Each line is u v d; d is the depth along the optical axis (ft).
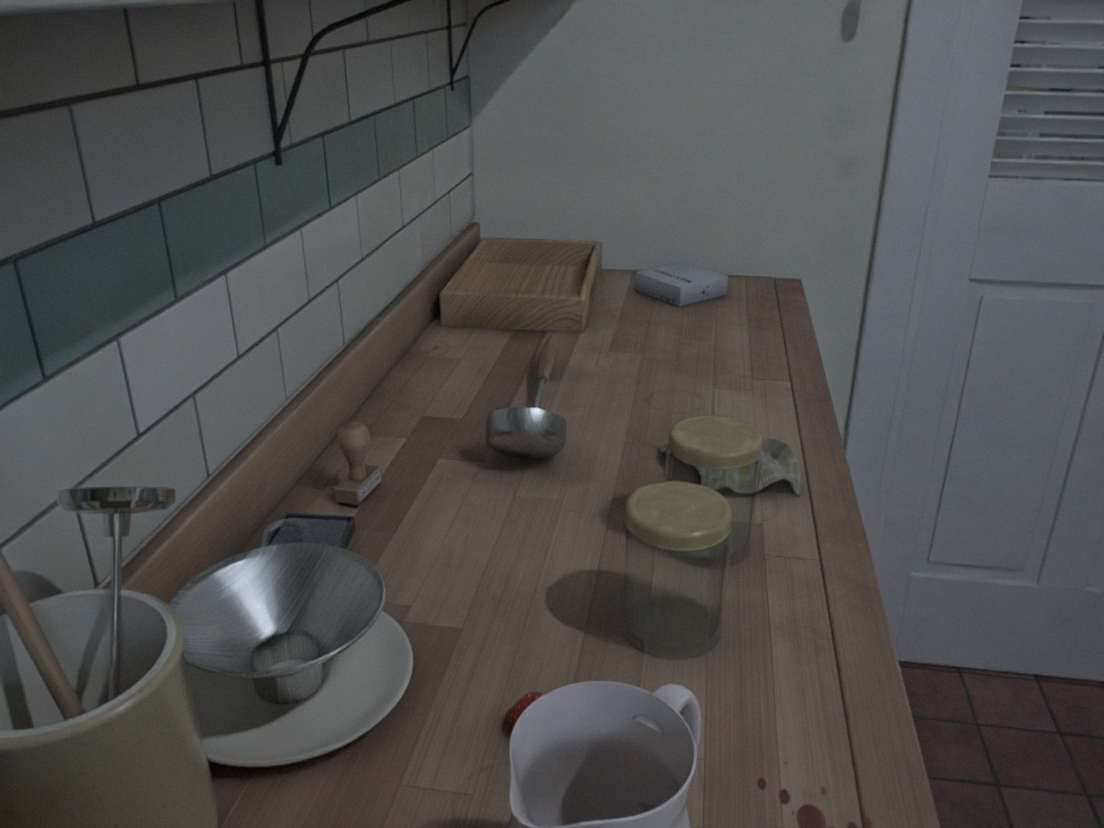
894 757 1.915
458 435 3.256
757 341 4.089
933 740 5.918
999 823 5.336
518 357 3.917
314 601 2.148
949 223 5.261
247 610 2.113
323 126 3.052
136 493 1.567
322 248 3.114
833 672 2.150
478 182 5.076
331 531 2.622
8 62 1.669
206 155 2.353
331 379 3.167
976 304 5.473
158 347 2.204
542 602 2.391
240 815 1.782
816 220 4.869
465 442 3.207
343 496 2.799
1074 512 5.879
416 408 3.458
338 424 3.258
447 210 4.589
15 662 1.591
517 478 2.979
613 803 1.668
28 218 1.746
